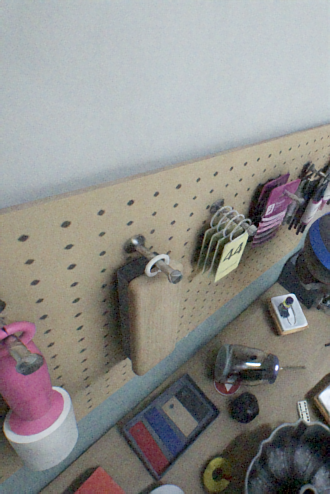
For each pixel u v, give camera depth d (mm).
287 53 343
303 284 535
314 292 989
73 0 167
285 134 430
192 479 613
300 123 475
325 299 682
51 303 263
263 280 909
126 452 604
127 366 464
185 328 568
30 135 189
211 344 820
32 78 173
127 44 202
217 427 691
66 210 219
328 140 570
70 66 184
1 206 201
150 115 249
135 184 256
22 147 190
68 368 343
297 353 899
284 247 795
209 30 244
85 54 186
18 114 178
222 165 343
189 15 224
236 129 353
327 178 540
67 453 344
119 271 294
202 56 254
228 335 857
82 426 511
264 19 284
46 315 267
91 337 341
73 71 187
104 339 365
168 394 697
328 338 979
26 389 234
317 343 950
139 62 215
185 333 585
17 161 192
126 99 224
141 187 264
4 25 152
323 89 467
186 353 733
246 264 628
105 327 351
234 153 347
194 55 247
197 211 359
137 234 297
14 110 175
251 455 678
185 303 496
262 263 720
